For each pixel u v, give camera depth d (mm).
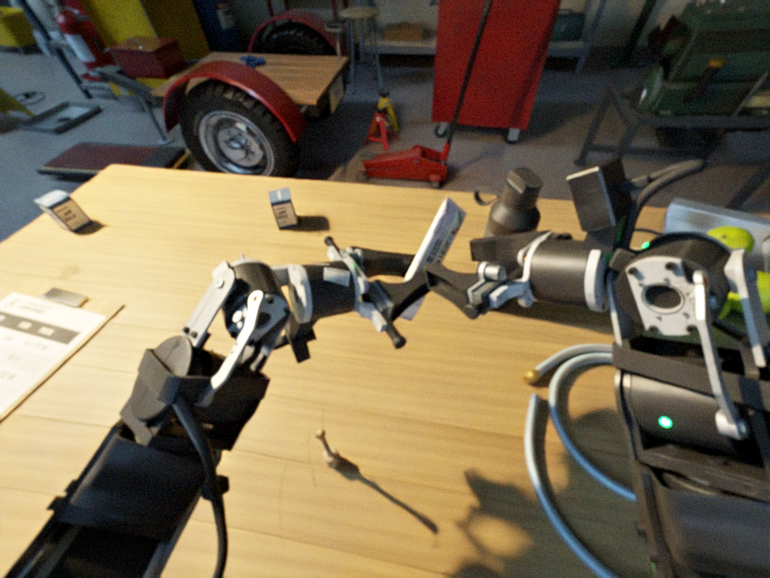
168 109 1989
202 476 264
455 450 472
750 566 206
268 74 2332
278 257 726
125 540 259
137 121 3148
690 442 231
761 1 1641
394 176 2385
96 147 2645
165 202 865
